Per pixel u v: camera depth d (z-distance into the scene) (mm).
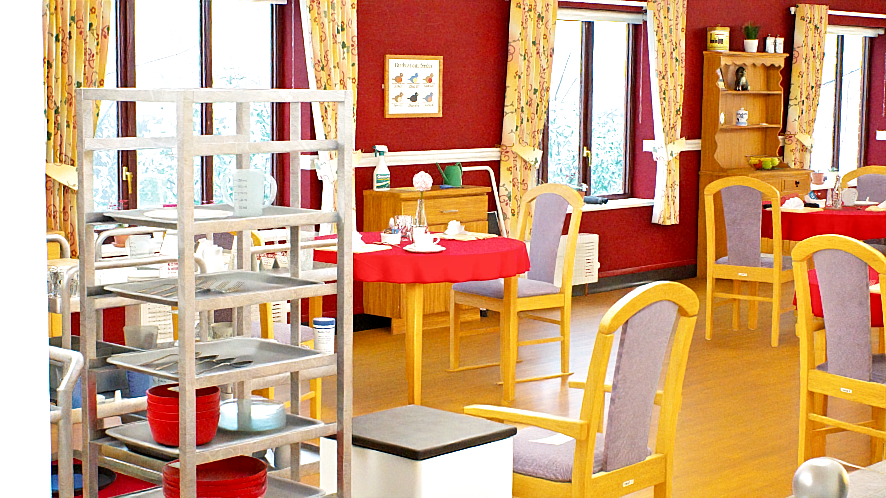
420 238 6697
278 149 3226
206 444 3286
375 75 9109
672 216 11327
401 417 3950
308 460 5272
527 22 9873
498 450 3824
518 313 8109
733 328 9315
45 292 295
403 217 7184
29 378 294
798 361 8306
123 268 4981
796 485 2220
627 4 10790
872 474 2449
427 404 7121
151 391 3317
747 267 8801
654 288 4087
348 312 3386
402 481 3652
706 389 7531
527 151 9946
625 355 4098
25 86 288
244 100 3117
